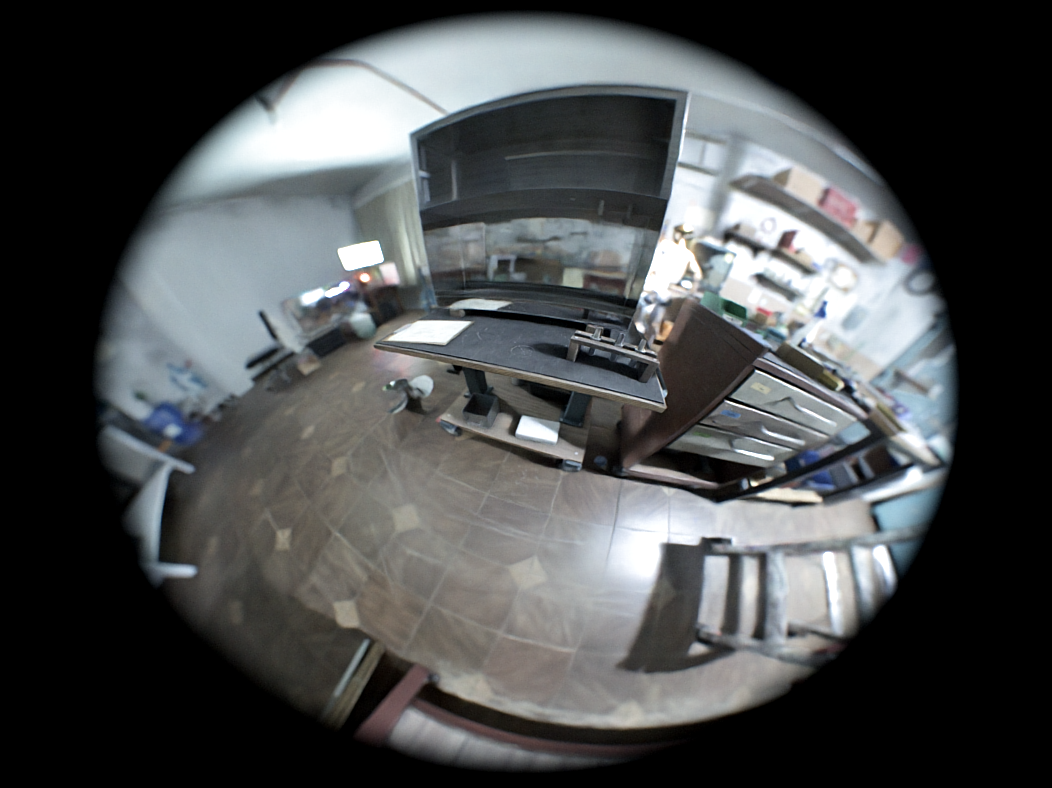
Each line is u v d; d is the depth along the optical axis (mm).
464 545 534
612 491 718
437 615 302
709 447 381
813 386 142
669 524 565
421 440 895
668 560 443
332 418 943
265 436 717
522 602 374
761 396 220
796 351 168
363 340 1884
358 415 986
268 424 801
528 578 448
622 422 849
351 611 224
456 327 468
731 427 304
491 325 485
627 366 352
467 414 686
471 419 710
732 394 252
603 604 350
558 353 376
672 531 538
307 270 1412
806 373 161
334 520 493
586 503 683
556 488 740
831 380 124
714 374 295
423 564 450
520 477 778
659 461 664
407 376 1311
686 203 785
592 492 721
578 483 756
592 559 496
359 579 337
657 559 457
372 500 613
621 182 250
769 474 422
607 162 214
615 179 248
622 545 528
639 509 640
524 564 490
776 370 175
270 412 896
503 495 711
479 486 736
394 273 1945
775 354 216
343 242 1663
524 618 324
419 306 2834
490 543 550
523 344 401
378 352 1617
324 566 324
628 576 424
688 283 1062
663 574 403
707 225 848
